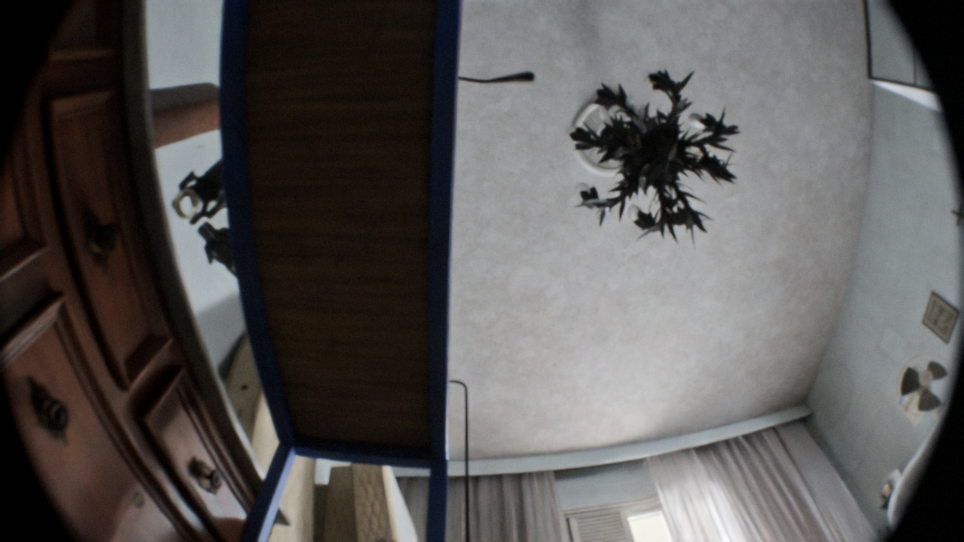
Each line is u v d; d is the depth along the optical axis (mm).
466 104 2387
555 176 2570
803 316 3066
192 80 1271
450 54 494
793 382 3380
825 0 1977
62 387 334
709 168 1711
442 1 465
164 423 550
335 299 659
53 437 294
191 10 1162
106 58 400
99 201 434
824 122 2384
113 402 436
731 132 1659
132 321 507
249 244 596
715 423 3499
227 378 1533
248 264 598
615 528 2959
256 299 627
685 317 3001
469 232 2700
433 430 731
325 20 492
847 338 2936
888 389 2294
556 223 2690
